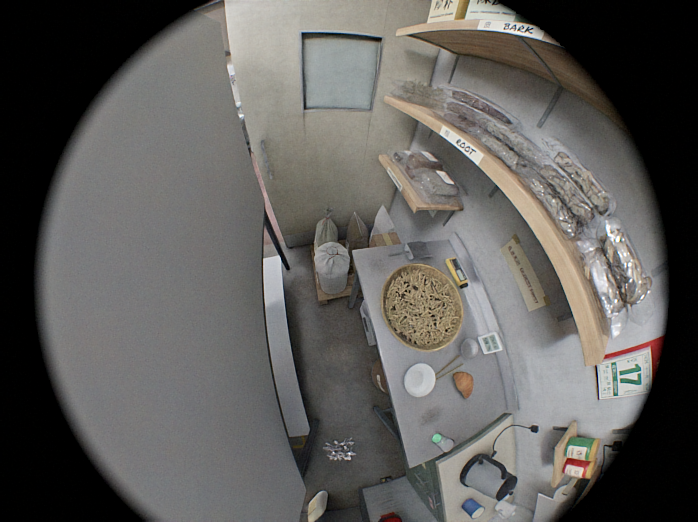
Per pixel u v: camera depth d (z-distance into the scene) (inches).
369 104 28.34
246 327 18.94
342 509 28.55
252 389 15.53
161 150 5.61
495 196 21.51
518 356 20.70
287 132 29.97
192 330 9.38
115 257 3.61
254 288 24.46
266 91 19.59
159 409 4.19
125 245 4.25
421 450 18.31
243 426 10.96
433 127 16.20
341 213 60.34
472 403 21.64
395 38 12.11
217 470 5.32
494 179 11.57
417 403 21.86
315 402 47.93
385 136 35.78
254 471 8.54
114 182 2.76
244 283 21.05
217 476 4.94
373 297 28.72
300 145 34.07
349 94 25.44
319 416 45.97
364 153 40.01
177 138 6.83
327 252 44.41
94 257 2.32
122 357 3.23
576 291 6.15
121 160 2.72
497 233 23.31
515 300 21.61
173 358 6.75
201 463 4.61
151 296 6.08
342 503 30.44
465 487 13.40
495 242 24.18
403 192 30.33
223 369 11.82
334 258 44.89
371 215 64.58
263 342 23.17
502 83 9.35
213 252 14.17
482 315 28.78
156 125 4.20
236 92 101.38
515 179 10.15
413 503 22.52
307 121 28.77
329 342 56.86
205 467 4.66
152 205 6.05
